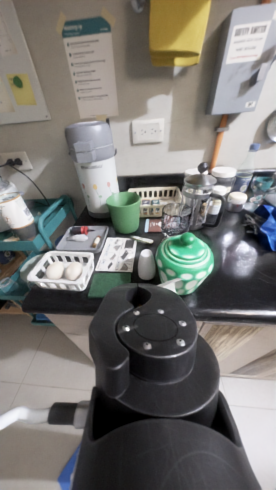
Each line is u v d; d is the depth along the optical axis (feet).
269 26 1.227
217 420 0.246
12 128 2.026
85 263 1.436
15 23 1.440
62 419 0.269
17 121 1.944
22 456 2.394
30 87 1.724
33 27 1.467
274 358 1.795
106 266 1.427
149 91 1.695
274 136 1.828
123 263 1.440
